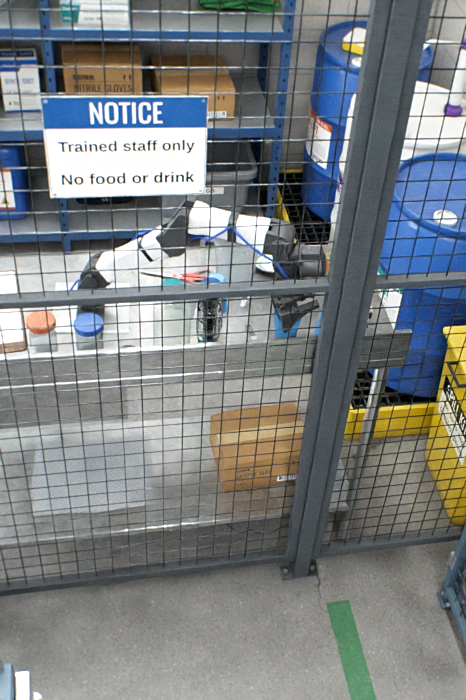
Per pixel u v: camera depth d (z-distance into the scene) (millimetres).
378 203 1899
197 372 2208
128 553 2876
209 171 4189
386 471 3240
